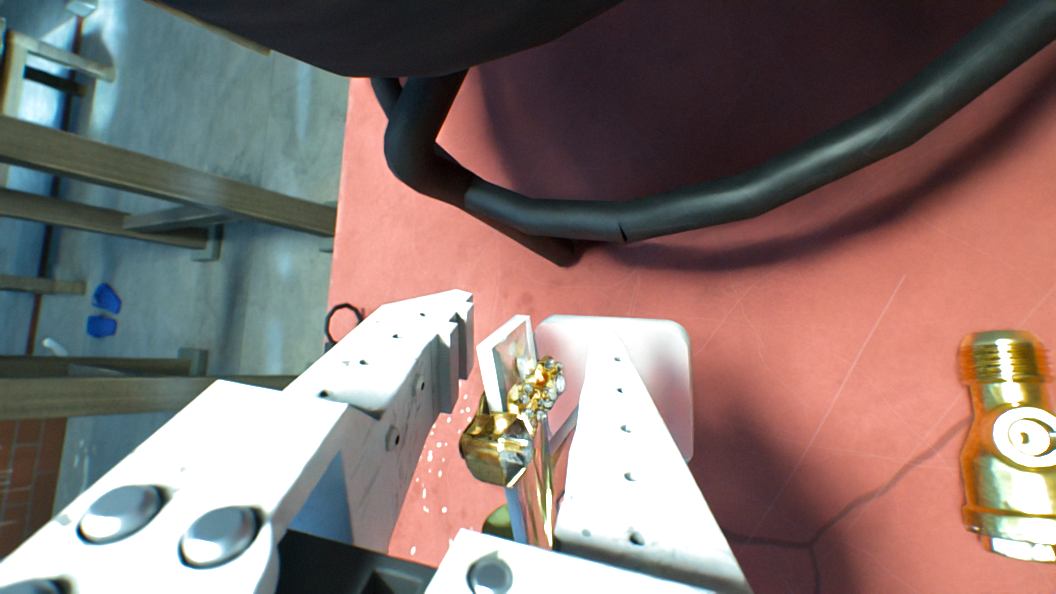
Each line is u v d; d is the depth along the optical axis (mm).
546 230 173
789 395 206
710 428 220
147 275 2231
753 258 219
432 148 174
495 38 95
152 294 2186
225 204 1267
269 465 58
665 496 71
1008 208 178
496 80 306
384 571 56
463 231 306
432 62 104
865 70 206
